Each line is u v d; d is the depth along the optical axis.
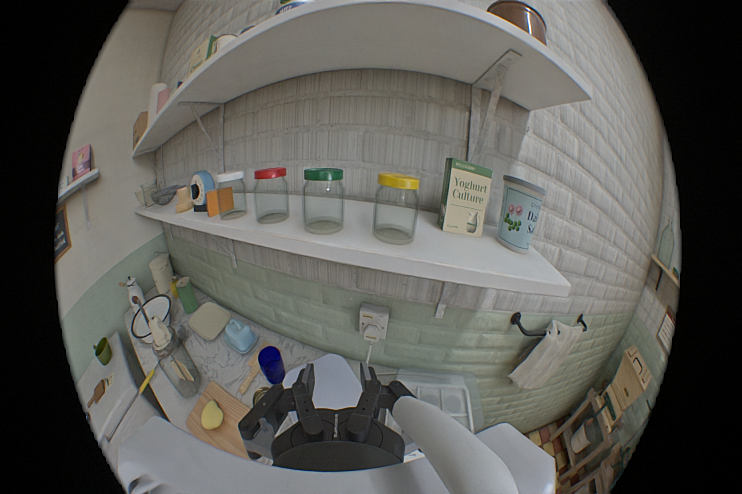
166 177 0.590
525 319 0.465
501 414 0.682
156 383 0.278
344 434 0.087
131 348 0.378
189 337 0.530
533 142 0.302
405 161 0.400
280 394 0.116
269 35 0.172
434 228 0.321
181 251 0.748
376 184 0.431
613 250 0.264
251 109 0.413
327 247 0.234
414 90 0.338
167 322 0.504
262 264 0.592
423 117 0.357
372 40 0.222
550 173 0.310
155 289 0.656
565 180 0.297
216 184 0.523
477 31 0.135
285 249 0.249
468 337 0.528
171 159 0.539
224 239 0.601
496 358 0.541
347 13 0.154
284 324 0.675
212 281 0.727
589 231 0.305
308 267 0.551
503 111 0.302
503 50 0.144
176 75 0.367
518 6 0.094
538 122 0.278
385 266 0.227
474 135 0.338
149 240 0.625
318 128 0.410
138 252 0.528
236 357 0.550
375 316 0.516
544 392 0.583
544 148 0.295
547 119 0.264
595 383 0.484
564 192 0.309
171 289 0.645
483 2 0.195
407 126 0.374
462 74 0.270
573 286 0.379
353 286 0.544
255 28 0.154
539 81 0.155
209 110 0.413
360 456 0.052
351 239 0.249
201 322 0.616
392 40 0.216
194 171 0.528
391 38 0.211
